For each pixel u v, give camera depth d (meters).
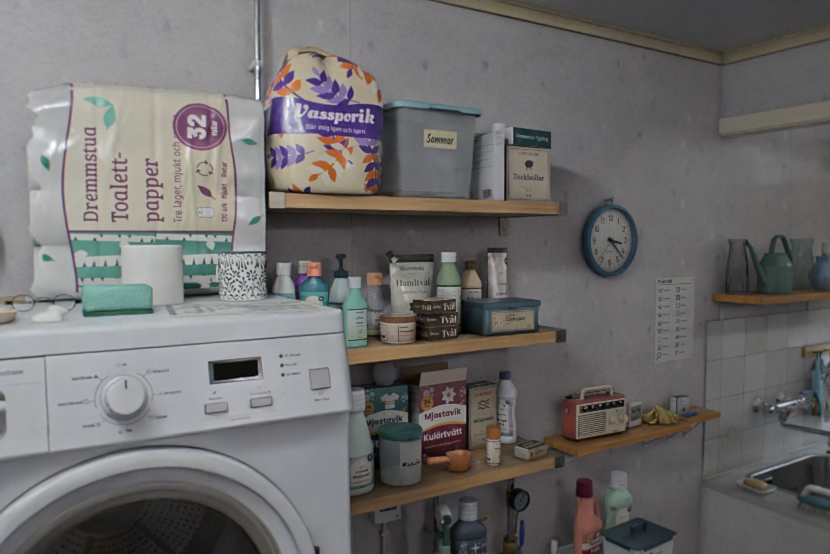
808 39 2.084
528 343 1.640
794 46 2.125
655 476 2.291
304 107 1.294
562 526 2.072
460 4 1.766
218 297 1.200
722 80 2.371
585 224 2.058
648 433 2.041
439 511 1.566
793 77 2.145
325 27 1.586
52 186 1.085
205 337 0.855
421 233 1.753
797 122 2.130
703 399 2.409
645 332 2.226
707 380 2.403
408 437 1.496
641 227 2.191
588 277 2.076
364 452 1.453
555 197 1.989
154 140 1.163
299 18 1.551
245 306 0.993
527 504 1.846
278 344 0.902
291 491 0.913
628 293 2.174
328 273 1.621
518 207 1.603
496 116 1.861
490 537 1.924
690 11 1.932
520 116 1.905
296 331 0.918
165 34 1.400
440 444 1.694
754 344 2.545
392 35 1.680
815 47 2.078
